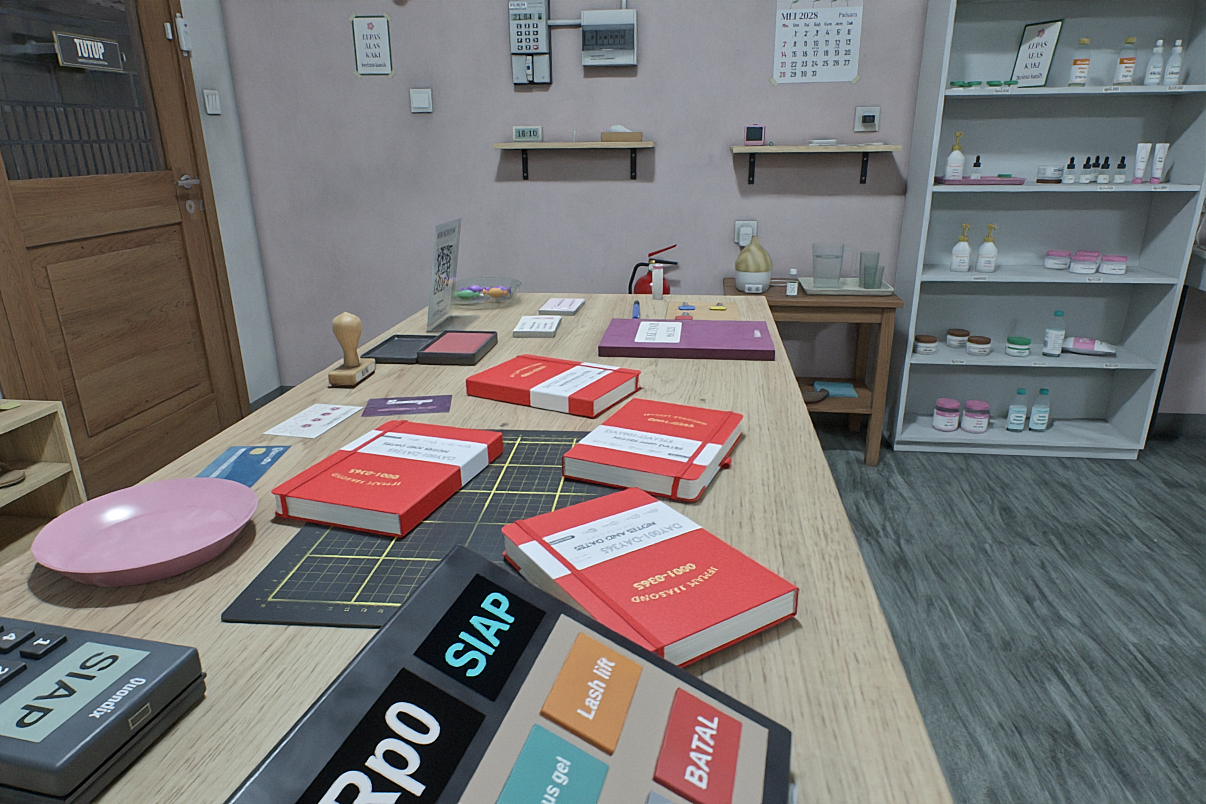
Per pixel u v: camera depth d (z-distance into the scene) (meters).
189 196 2.818
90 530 0.518
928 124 2.611
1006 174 2.631
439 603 0.301
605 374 0.804
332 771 0.225
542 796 0.243
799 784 0.317
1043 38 2.554
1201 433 3.030
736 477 0.603
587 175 3.001
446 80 2.951
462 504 0.558
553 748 0.260
